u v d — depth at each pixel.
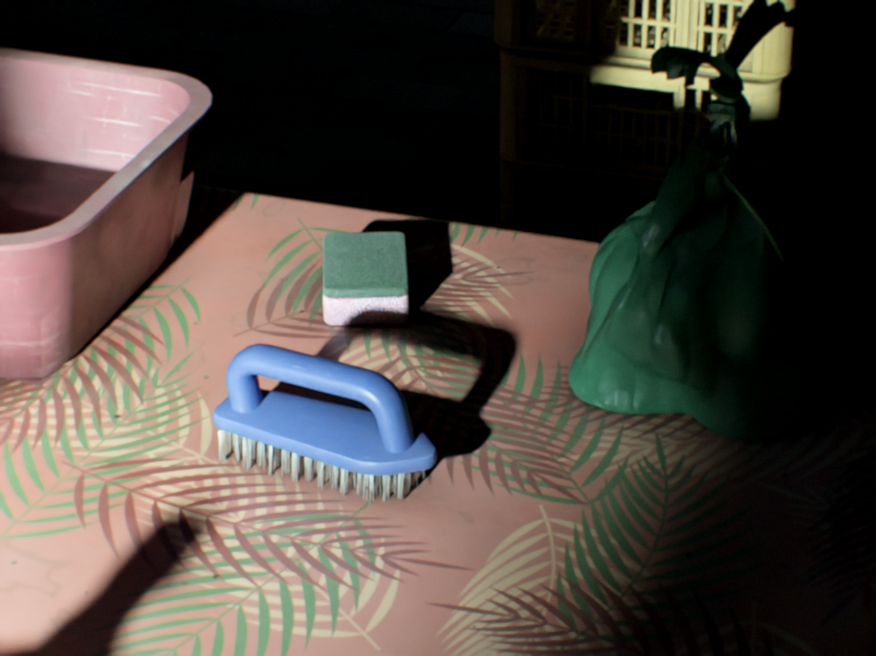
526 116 3.277
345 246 1.820
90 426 1.650
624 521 1.545
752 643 1.428
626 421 1.654
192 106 1.803
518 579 1.488
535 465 1.605
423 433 1.576
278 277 1.843
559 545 1.521
